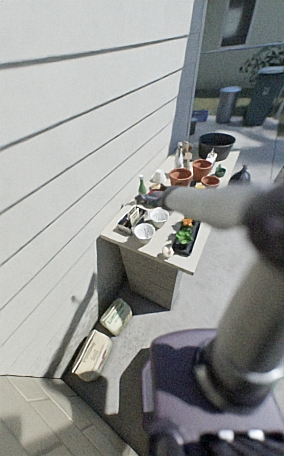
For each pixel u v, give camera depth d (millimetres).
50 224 721
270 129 3749
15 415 584
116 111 847
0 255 579
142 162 1236
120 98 847
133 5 749
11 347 746
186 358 459
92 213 929
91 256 1053
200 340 483
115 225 1043
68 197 753
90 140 760
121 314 1263
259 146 3276
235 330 250
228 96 3885
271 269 166
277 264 160
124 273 1614
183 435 371
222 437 368
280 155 2984
